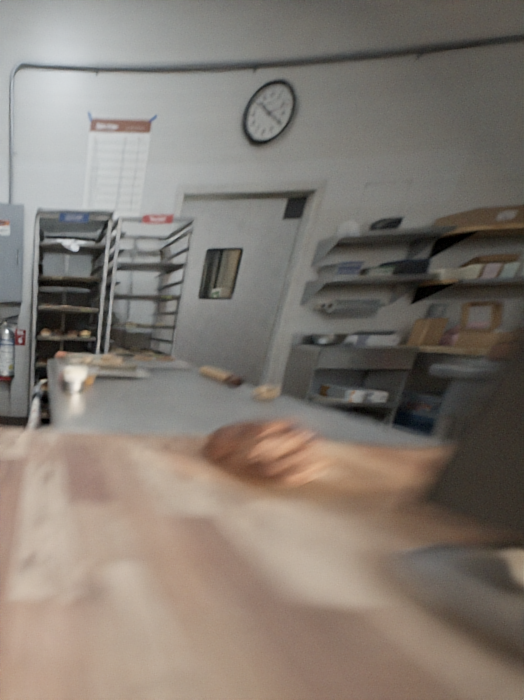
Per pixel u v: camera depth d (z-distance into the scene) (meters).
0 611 0.237
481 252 3.485
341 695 0.208
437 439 1.908
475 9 3.132
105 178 3.307
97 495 0.393
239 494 0.417
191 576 0.279
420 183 3.359
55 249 2.884
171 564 0.291
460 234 3.287
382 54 3.146
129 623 0.234
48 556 0.290
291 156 3.294
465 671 0.232
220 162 3.294
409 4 3.113
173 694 0.196
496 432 0.301
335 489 0.447
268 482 0.451
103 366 1.293
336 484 0.461
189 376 1.394
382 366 3.314
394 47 3.162
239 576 0.284
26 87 3.174
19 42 3.117
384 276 3.230
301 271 3.482
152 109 3.208
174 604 0.252
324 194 3.360
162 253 3.446
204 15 3.093
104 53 3.131
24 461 0.475
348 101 3.224
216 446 0.482
